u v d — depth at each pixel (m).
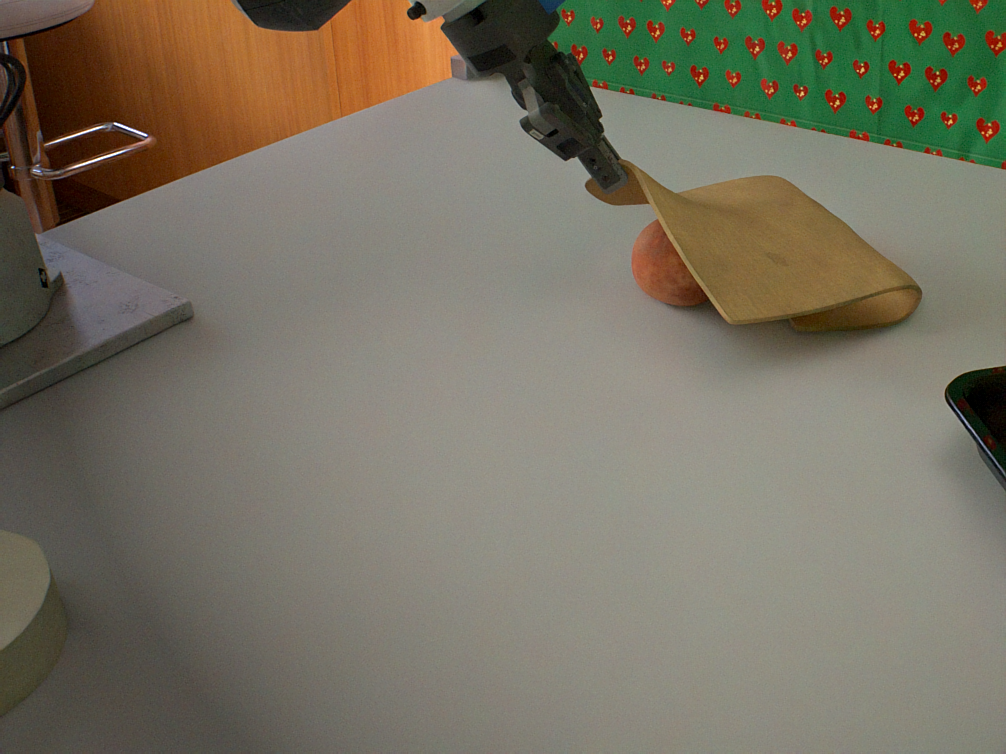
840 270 0.904
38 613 0.564
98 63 2.857
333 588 0.647
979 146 1.257
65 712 0.547
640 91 1.452
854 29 1.282
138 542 0.673
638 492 0.740
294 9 0.709
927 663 0.608
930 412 0.828
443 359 0.881
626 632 0.626
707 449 0.784
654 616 0.638
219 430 0.785
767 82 1.359
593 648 0.614
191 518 0.697
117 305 0.912
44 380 0.819
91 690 0.562
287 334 0.908
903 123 1.292
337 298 0.965
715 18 1.363
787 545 0.696
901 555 0.689
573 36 1.475
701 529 0.708
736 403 0.836
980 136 1.252
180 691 0.568
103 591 0.631
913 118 1.284
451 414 0.814
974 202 1.169
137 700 0.559
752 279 0.863
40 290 0.897
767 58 1.348
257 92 2.505
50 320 0.886
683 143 1.306
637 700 0.581
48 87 3.057
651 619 0.636
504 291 0.983
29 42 3.042
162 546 0.671
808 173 1.231
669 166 1.243
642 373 0.870
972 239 1.090
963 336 0.927
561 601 0.647
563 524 0.709
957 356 0.899
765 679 0.597
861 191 1.190
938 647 0.619
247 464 0.751
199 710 0.557
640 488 0.744
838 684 0.594
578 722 0.567
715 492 0.742
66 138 2.355
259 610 0.627
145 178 2.903
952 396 0.751
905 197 1.178
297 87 2.420
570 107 0.887
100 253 1.033
